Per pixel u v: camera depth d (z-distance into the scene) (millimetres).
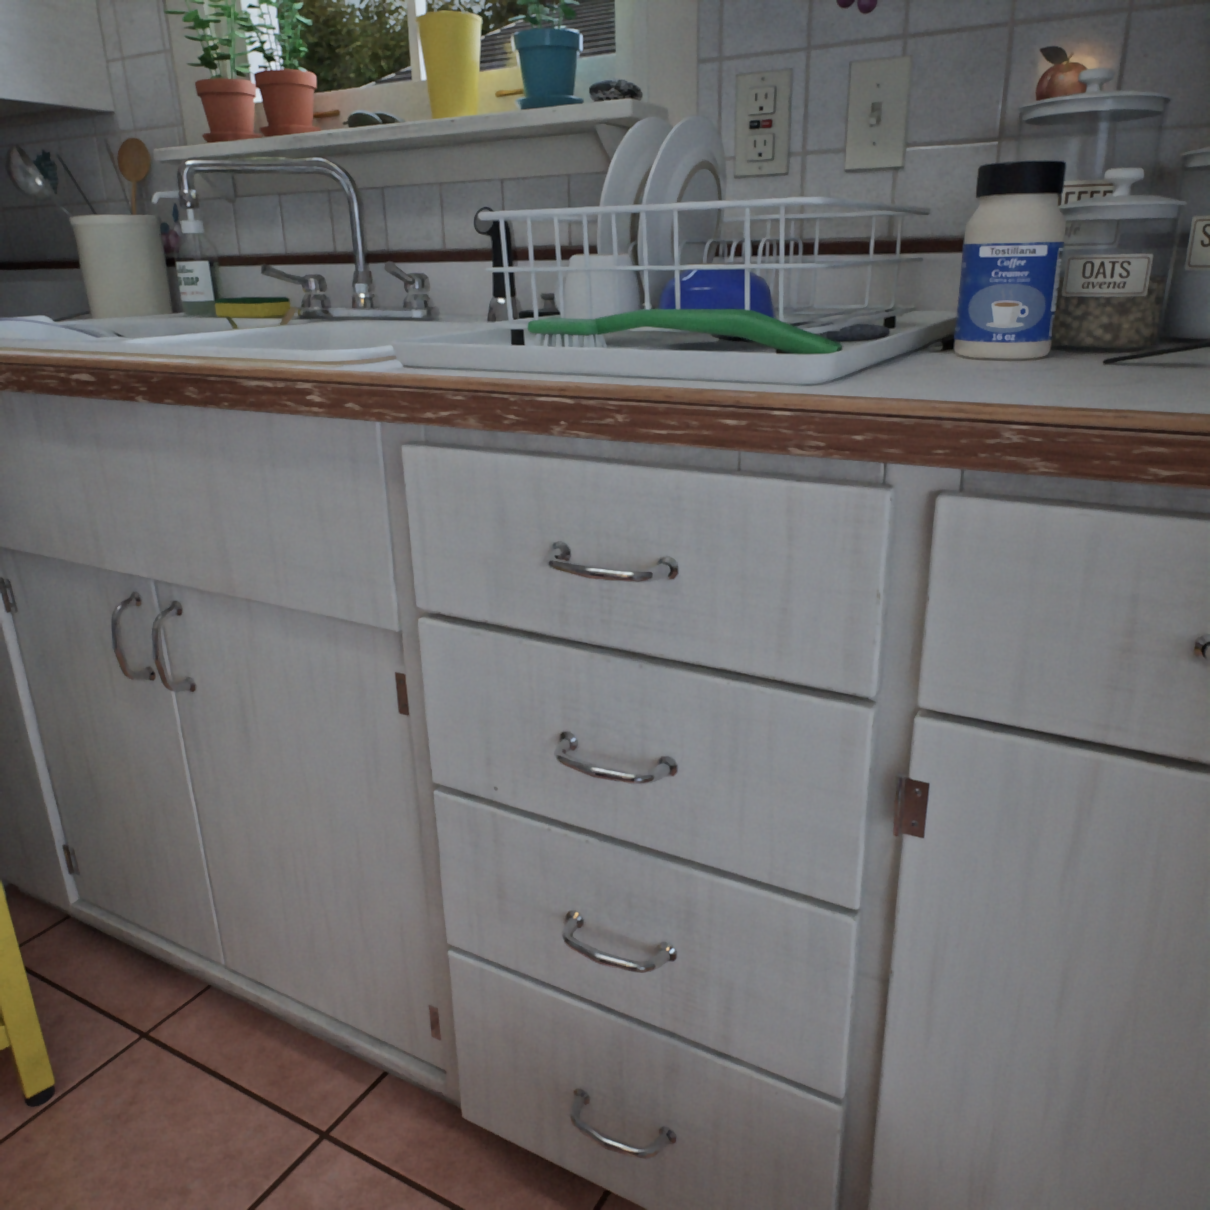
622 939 893
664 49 1236
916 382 703
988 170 797
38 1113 1244
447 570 863
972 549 632
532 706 861
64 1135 1210
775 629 720
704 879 824
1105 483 601
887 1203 832
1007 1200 771
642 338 1053
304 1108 1241
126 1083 1285
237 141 1495
